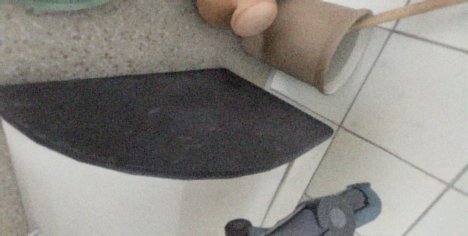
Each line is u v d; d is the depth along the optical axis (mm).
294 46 300
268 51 333
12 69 197
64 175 175
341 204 113
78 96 208
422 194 347
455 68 300
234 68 390
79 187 176
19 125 164
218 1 261
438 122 320
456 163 316
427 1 249
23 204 248
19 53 195
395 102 348
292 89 453
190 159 173
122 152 163
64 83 220
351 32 339
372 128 374
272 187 230
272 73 471
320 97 420
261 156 197
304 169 264
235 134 215
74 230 203
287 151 212
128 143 172
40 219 221
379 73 354
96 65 240
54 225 210
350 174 410
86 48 227
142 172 158
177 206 184
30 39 195
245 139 212
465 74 295
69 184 178
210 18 287
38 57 205
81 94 211
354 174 406
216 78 322
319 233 104
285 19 305
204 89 283
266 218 263
